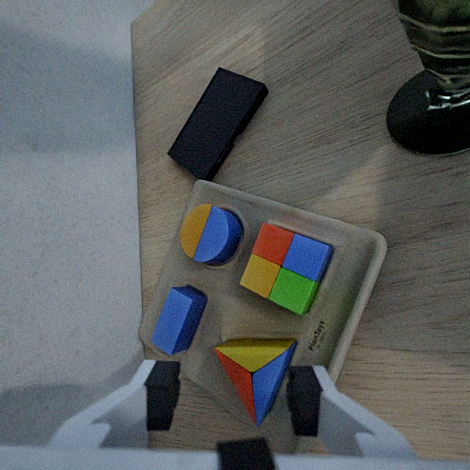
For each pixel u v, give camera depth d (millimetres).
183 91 316
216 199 239
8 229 203
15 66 241
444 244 163
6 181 210
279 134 237
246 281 187
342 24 224
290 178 224
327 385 92
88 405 219
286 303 172
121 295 274
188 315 208
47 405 195
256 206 220
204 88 298
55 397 201
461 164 165
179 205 287
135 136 357
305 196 214
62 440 66
